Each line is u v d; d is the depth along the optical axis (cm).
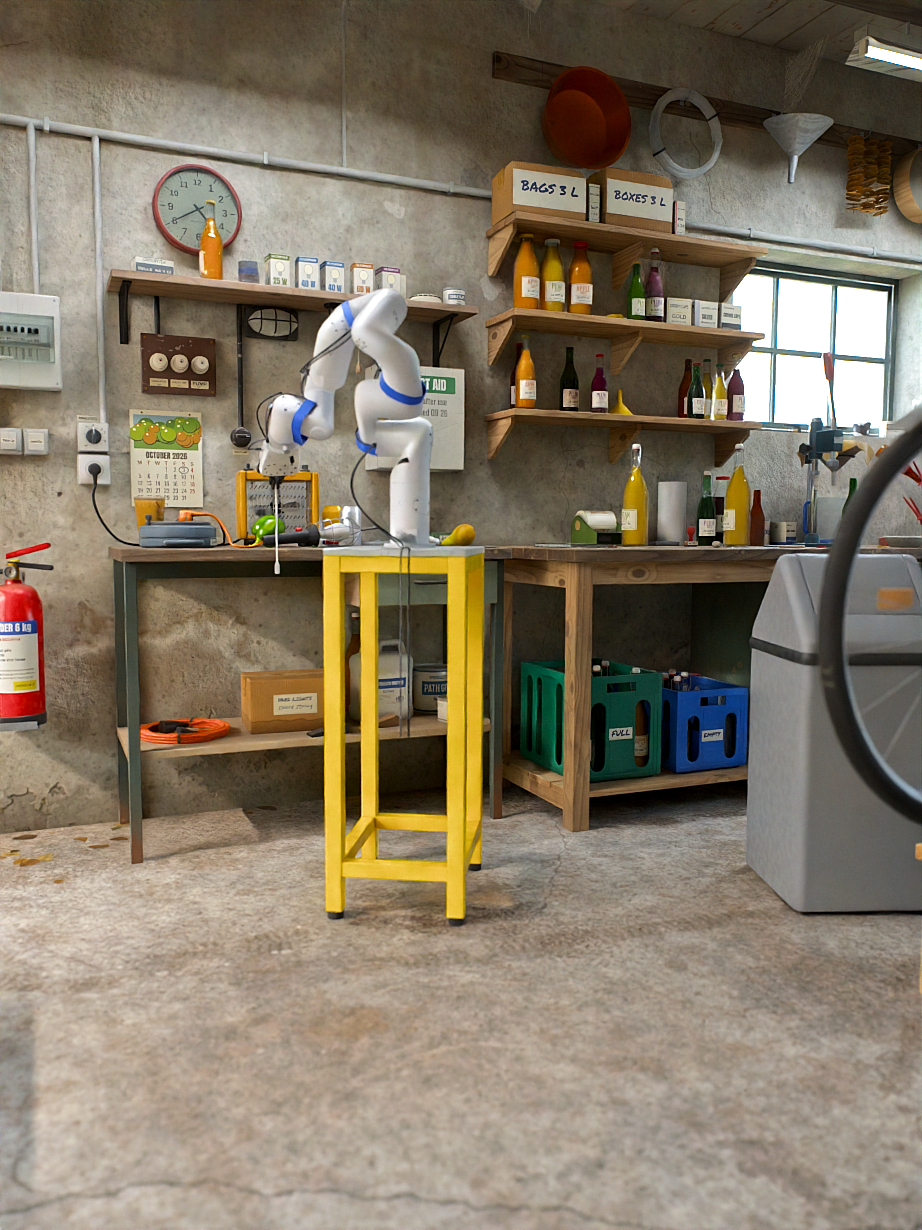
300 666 325.5
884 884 233.3
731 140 375.1
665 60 361.1
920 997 193.9
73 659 297.7
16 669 275.9
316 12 310.7
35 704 280.2
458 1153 144.6
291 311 312.3
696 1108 156.1
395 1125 151.2
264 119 307.0
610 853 278.5
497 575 303.7
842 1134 149.8
